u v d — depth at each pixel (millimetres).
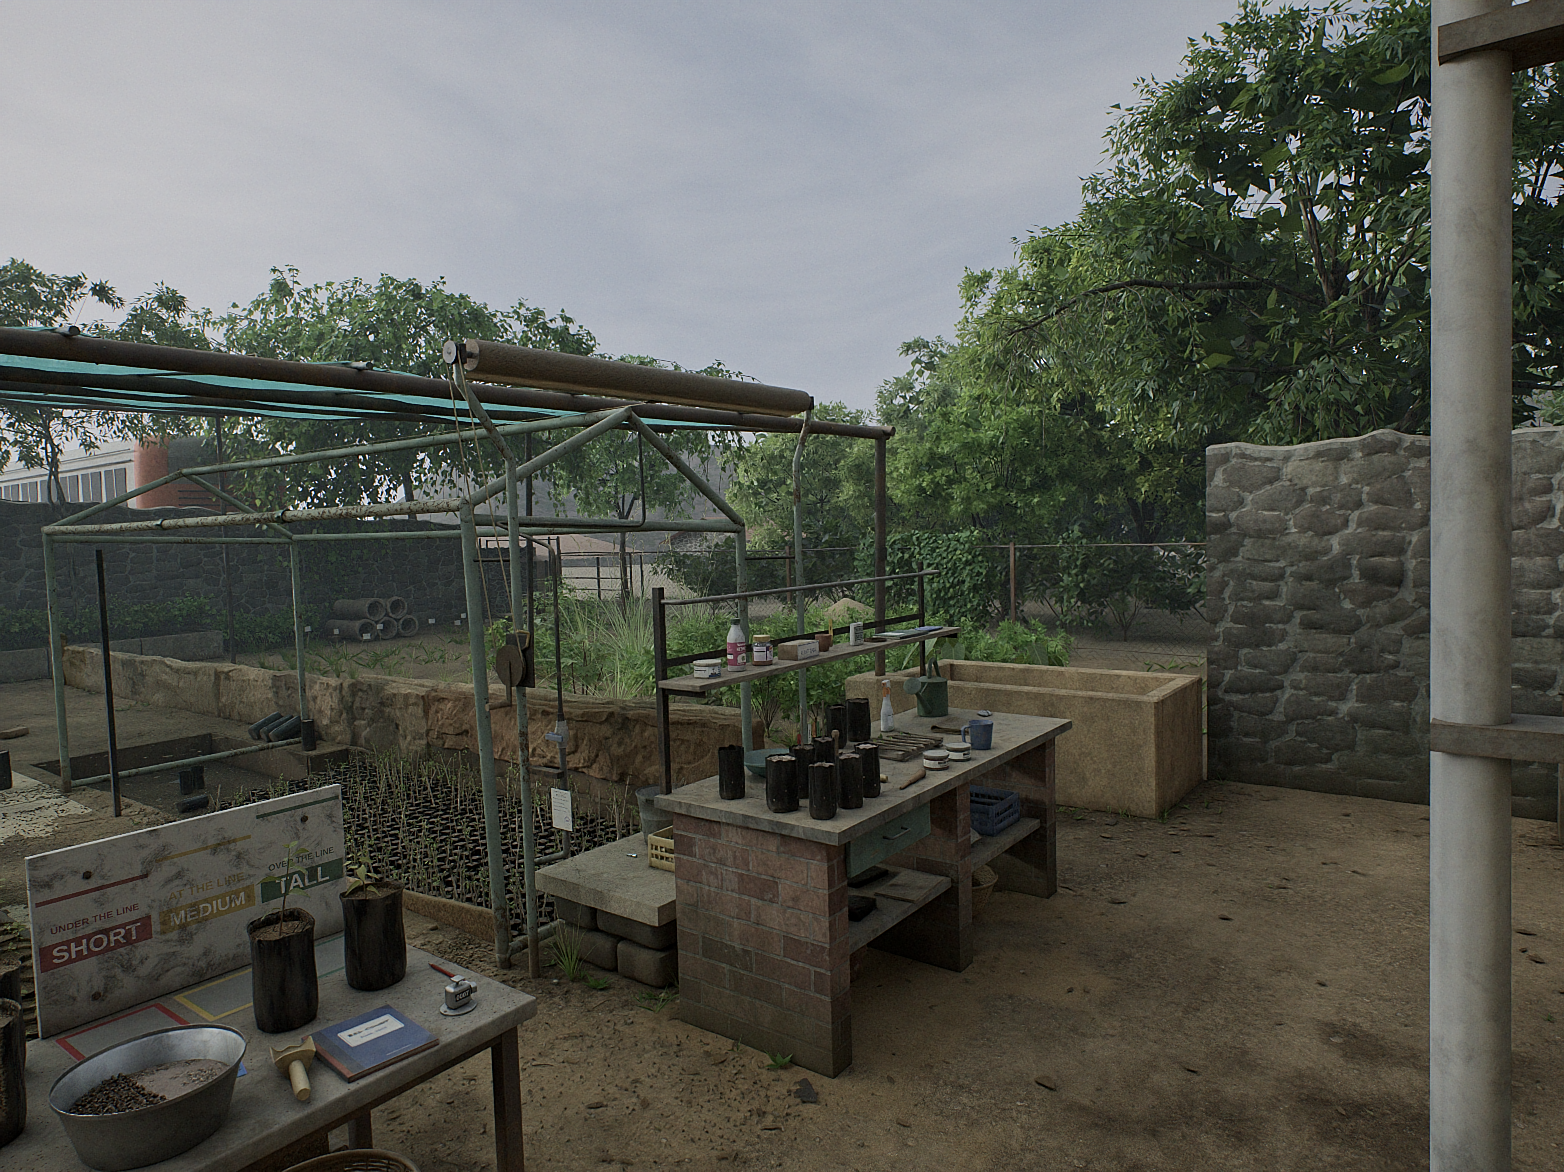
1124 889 4500
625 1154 2697
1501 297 835
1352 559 5736
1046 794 4380
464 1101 2971
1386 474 5594
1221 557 6155
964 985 3621
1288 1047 3132
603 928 3804
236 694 9314
